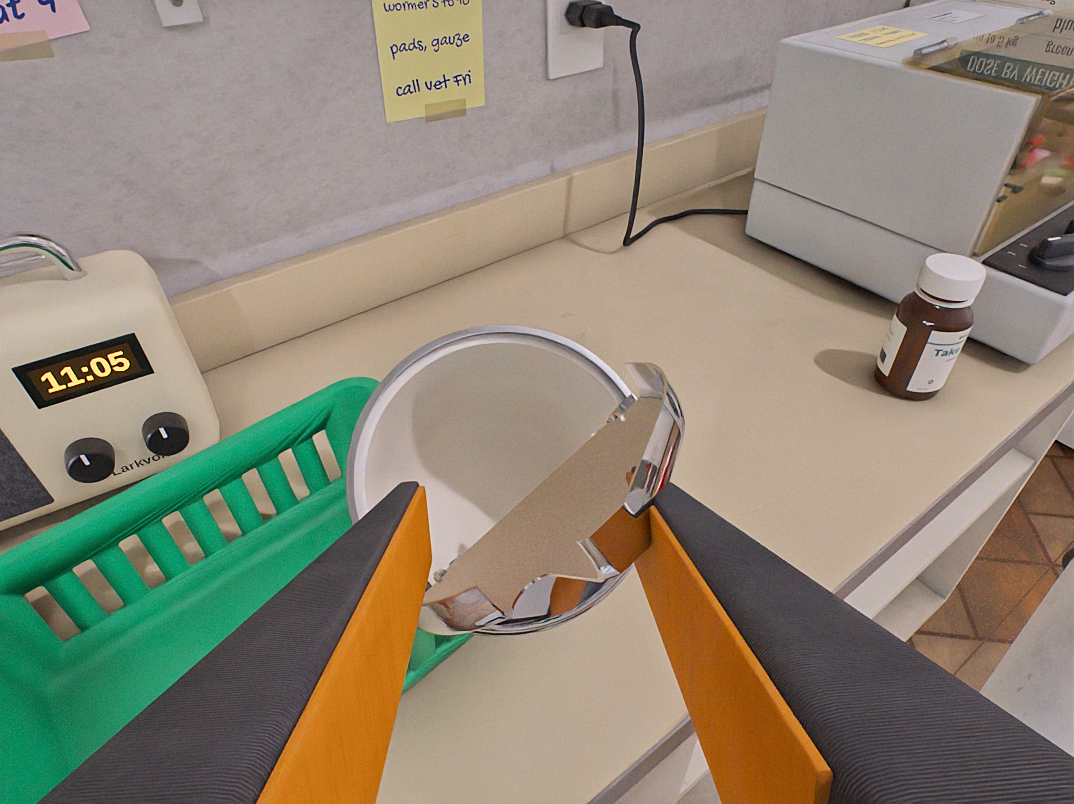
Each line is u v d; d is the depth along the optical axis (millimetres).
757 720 58
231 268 584
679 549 87
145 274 426
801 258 690
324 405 428
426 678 373
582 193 747
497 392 206
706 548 84
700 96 821
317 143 572
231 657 64
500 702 361
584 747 343
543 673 373
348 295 635
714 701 72
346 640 68
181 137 508
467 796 327
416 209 665
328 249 608
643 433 139
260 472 414
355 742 68
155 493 373
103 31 447
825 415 528
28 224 478
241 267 589
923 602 1301
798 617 65
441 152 648
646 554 109
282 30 511
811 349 594
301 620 71
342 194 610
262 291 581
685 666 85
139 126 488
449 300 669
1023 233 594
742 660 61
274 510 467
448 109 626
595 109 734
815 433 513
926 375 518
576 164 759
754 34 820
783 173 665
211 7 476
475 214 674
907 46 583
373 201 632
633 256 728
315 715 57
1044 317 527
